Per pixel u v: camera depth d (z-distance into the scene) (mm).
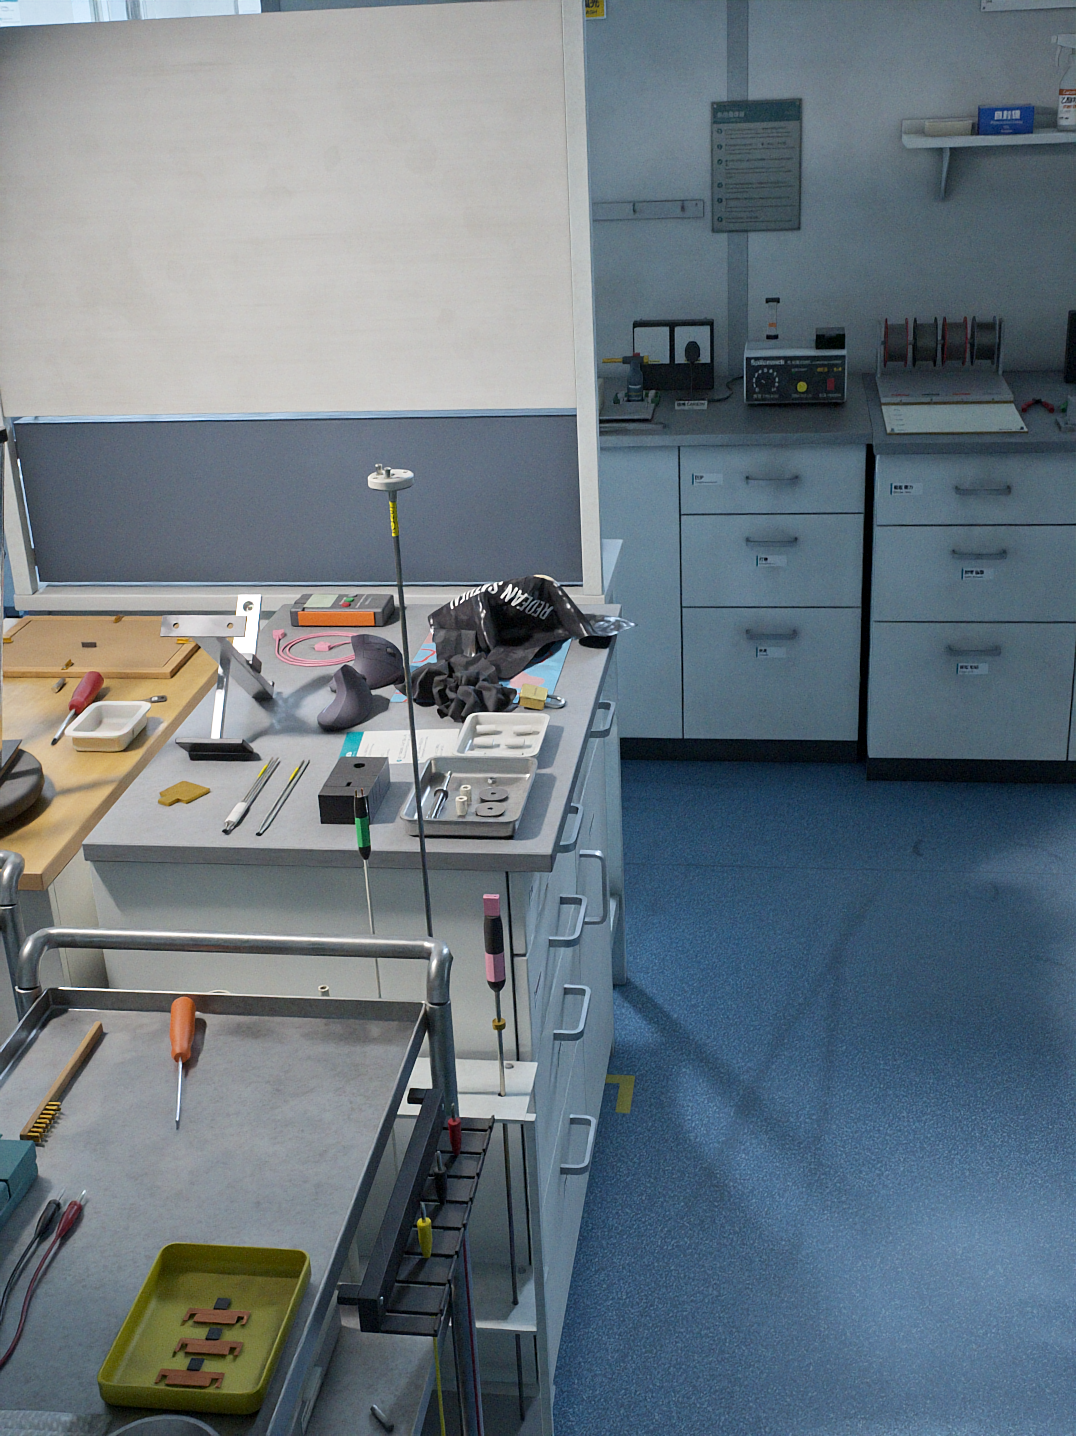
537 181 2473
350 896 1951
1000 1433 2214
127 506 2786
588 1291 2495
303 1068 1569
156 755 2187
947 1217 2609
